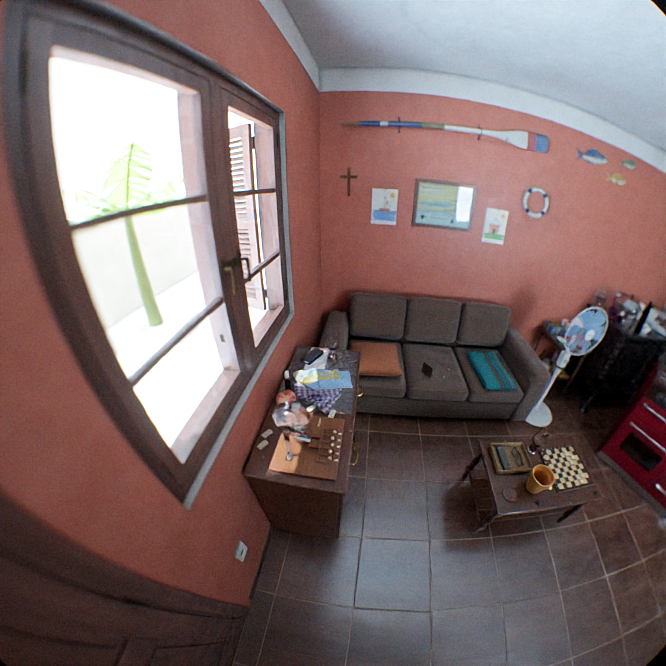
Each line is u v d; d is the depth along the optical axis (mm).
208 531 658
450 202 1859
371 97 1547
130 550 350
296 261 1521
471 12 621
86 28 158
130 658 229
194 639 471
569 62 701
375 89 1506
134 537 370
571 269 1889
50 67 147
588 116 1165
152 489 450
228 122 650
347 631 819
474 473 1449
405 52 1148
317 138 1712
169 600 405
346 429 1084
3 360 182
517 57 876
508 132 1436
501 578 936
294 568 1121
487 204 1810
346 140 1759
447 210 1898
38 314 232
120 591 282
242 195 843
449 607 866
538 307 2158
